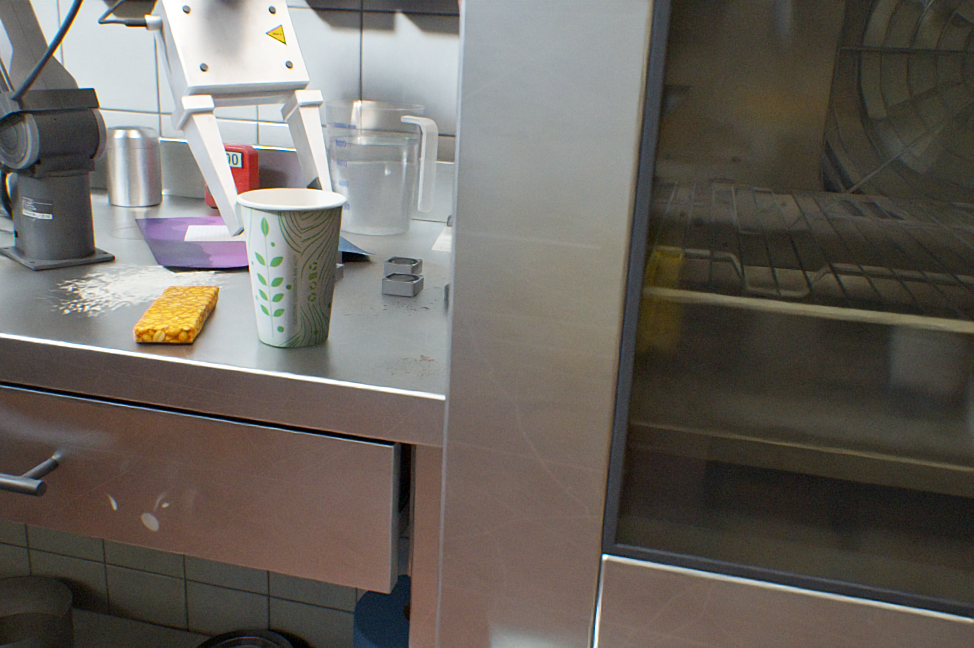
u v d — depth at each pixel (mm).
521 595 413
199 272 875
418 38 1146
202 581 1472
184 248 965
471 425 395
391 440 623
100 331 694
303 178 1213
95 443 692
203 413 667
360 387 617
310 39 1180
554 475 392
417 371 646
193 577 1474
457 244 374
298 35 1183
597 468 386
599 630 408
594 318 369
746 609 388
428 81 1158
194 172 1250
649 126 343
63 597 1459
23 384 702
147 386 658
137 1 1224
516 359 382
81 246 885
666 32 333
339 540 662
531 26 343
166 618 1512
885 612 373
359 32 1163
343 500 652
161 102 1256
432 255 997
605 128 347
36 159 840
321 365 647
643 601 399
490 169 362
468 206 368
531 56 346
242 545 685
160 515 696
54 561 1537
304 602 1436
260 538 679
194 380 647
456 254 375
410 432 617
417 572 682
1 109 818
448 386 393
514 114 354
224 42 685
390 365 655
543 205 361
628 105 342
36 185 851
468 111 358
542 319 374
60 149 852
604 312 367
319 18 1170
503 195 364
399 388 613
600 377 375
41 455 708
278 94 714
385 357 670
